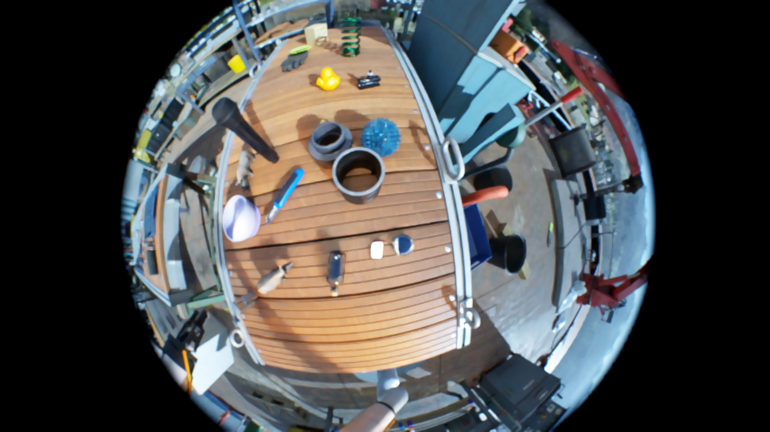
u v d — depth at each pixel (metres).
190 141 0.682
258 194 0.328
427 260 0.369
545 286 1.187
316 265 0.332
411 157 0.392
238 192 0.310
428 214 0.381
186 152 0.664
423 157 0.397
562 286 1.118
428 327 0.352
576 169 1.150
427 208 0.383
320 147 0.274
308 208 0.341
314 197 0.346
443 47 0.392
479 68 0.338
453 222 0.388
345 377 0.790
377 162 0.296
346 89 0.391
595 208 1.242
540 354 1.135
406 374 0.863
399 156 0.387
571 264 1.208
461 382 0.895
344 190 0.266
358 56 0.422
